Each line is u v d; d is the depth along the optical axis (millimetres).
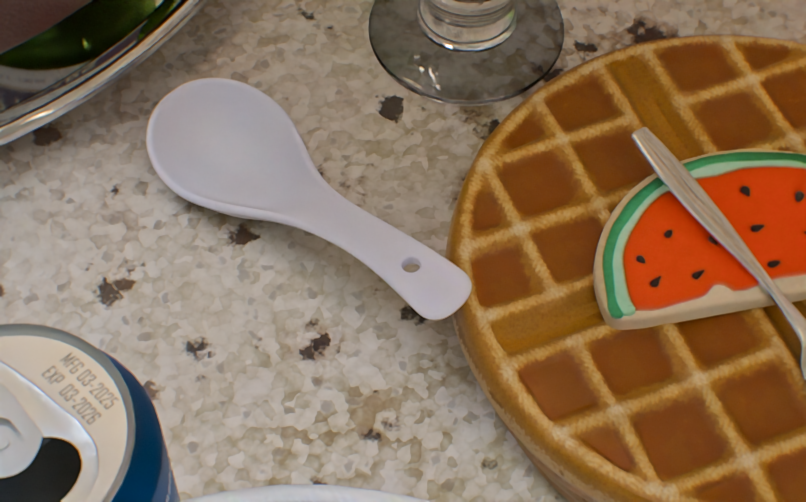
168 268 485
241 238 492
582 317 436
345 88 528
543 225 450
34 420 322
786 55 491
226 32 541
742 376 421
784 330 434
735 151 460
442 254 489
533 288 439
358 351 469
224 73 531
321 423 454
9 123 482
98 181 504
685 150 471
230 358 466
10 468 315
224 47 537
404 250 442
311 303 478
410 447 450
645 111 481
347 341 470
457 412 457
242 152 503
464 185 459
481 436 453
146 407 332
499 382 420
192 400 458
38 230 492
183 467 446
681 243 438
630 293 428
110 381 327
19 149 510
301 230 494
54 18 480
